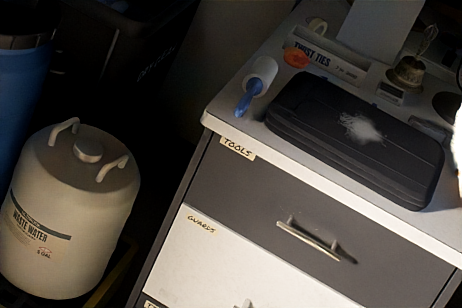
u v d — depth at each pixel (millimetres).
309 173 1671
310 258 1759
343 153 1681
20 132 2190
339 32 2206
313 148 1699
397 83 2109
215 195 1799
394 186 1655
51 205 2034
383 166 1690
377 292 1725
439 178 1804
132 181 2124
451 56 2217
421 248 1663
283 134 1719
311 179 1673
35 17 2094
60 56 2448
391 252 1689
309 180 1675
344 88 1991
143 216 2791
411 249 1671
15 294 2146
